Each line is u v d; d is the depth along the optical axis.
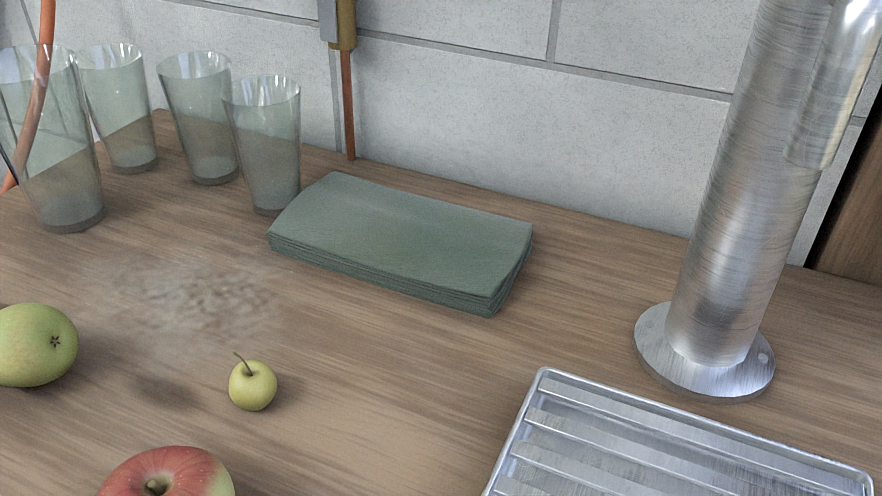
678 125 0.578
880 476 0.421
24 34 0.874
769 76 0.360
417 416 0.455
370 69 0.679
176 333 0.515
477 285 0.528
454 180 0.710
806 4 0.332
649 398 0.470
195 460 0.366
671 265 0.590
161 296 0.548
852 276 0.581
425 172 0.720
